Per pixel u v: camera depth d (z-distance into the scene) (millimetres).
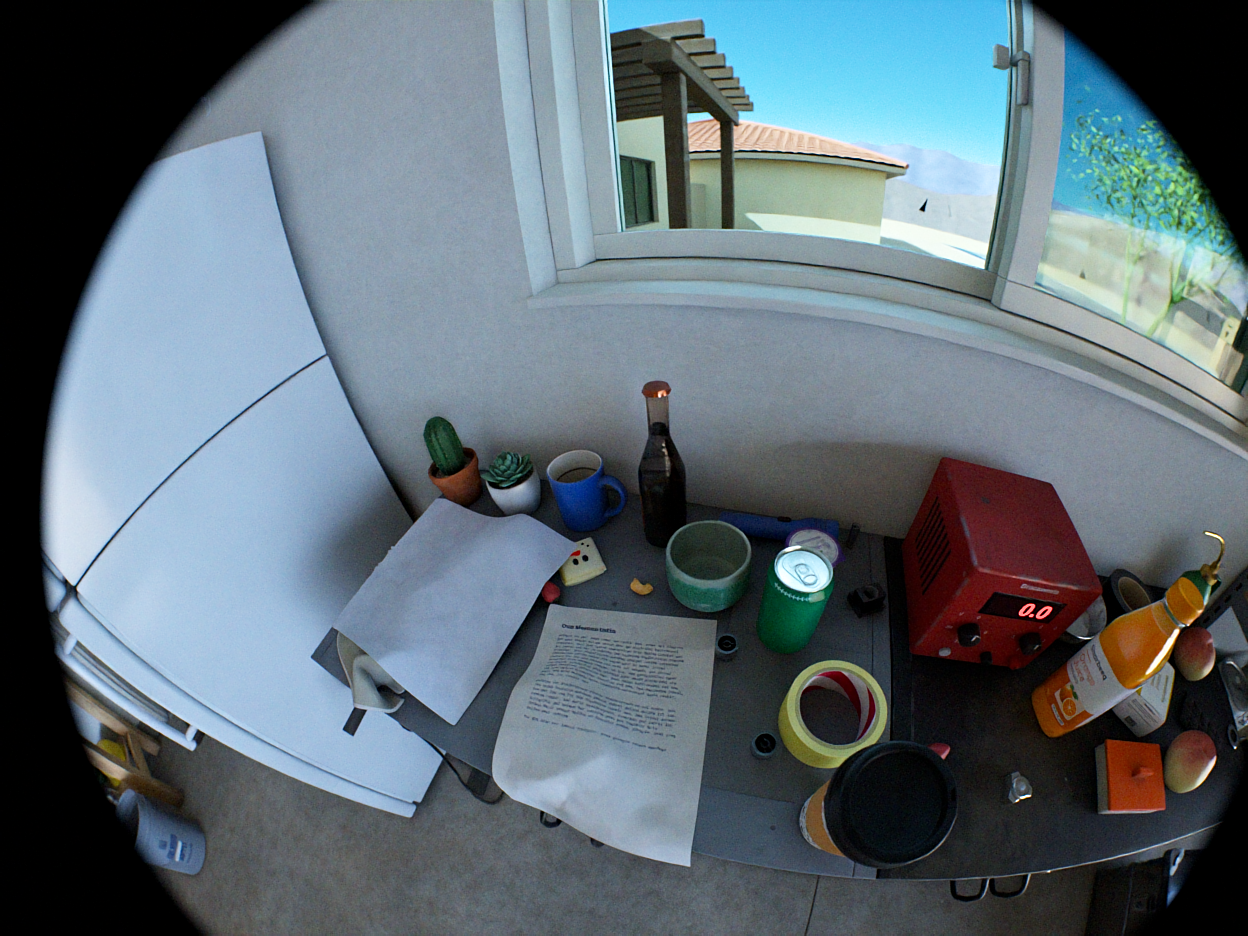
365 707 353
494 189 358
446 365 570
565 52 280
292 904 580
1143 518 354
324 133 294
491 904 761
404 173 349
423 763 971
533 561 507
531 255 426
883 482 496
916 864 245
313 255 460
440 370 581
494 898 776
